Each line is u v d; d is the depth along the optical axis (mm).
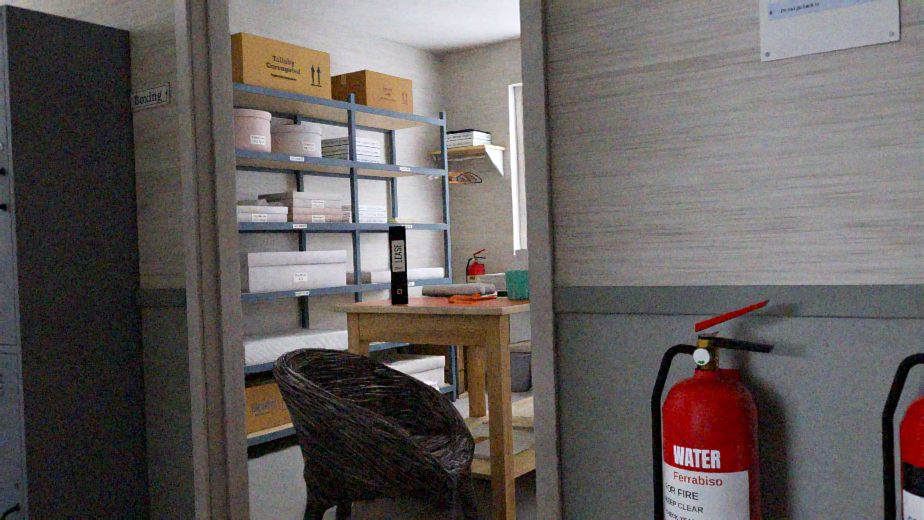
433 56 6922
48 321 2118
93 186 2226
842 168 1265
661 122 1430
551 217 1558
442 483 2659
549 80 1555
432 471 2619
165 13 2227
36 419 2087
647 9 1438
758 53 1332
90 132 2222
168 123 2236
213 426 2191
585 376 1532
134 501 2306
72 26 2187
